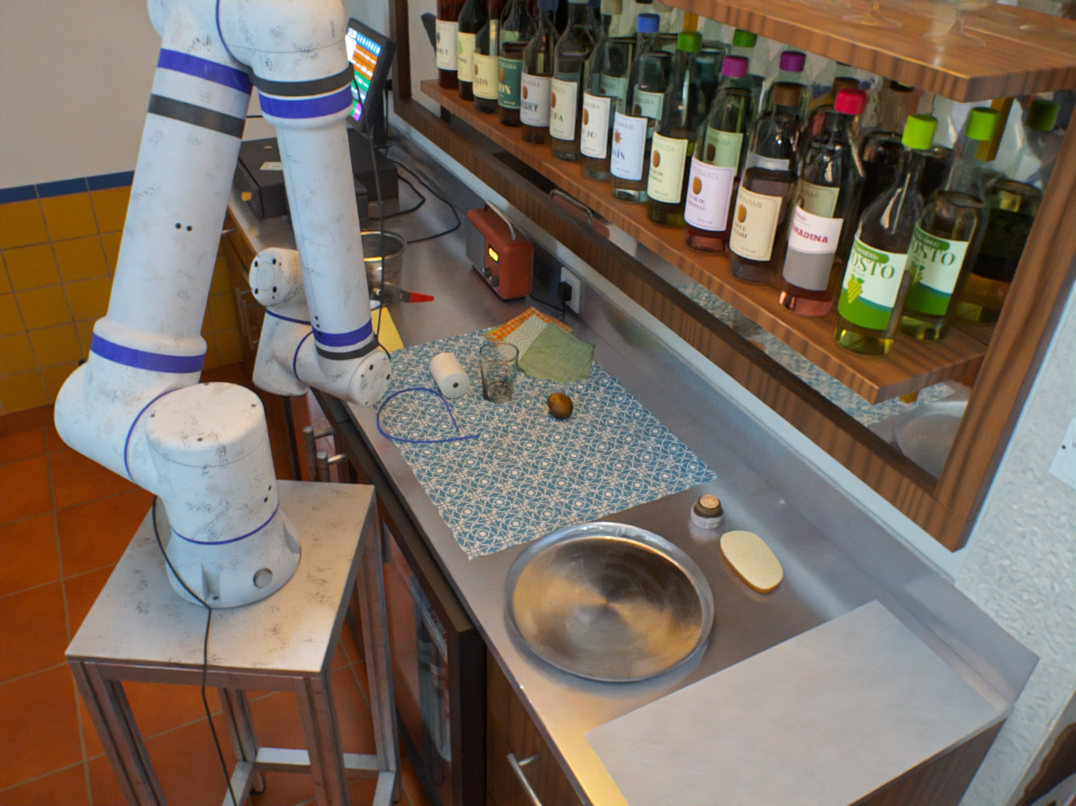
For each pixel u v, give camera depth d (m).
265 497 1.254
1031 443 1.103
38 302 2.919
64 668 2.284
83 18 2.566
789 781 1.112
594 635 1.299
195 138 1.193
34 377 3.041
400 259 2.045
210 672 1.210
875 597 1.383
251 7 1.106
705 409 1.726
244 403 1.219
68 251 2.882
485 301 2.150
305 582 1.328
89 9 2.562
